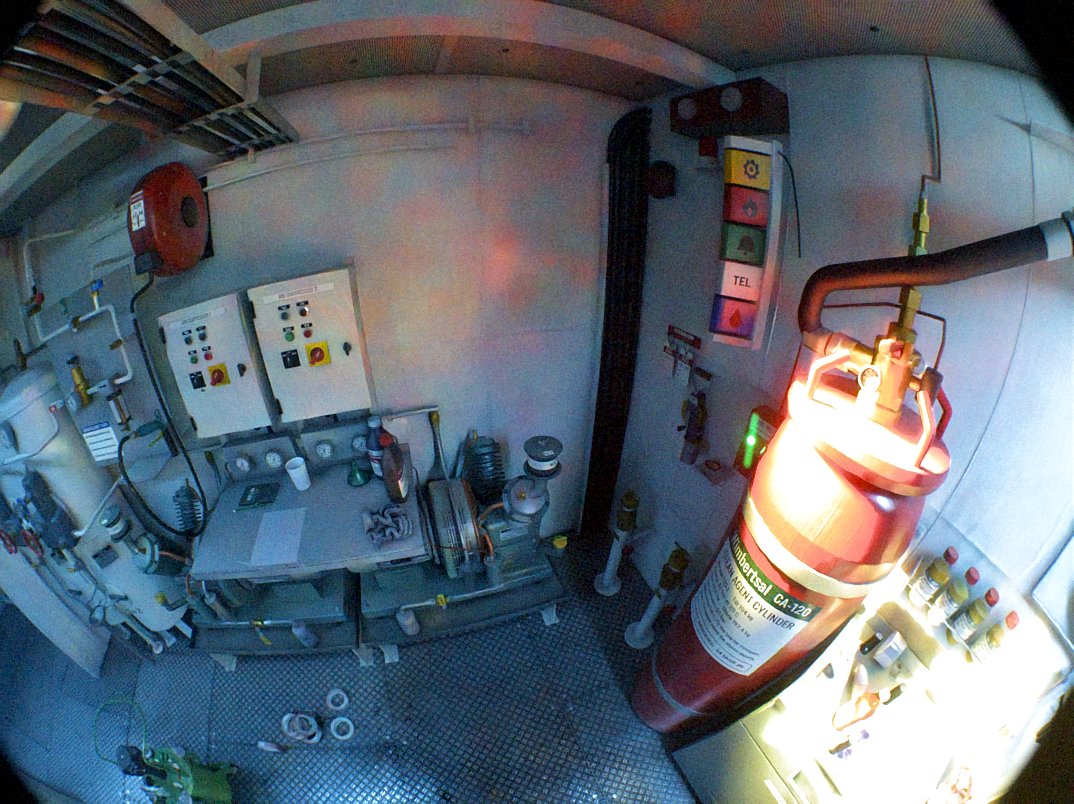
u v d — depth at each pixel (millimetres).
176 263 630
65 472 565
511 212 1168
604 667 1301
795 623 468
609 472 1869
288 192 881
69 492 576
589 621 1530
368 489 1114
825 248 617
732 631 599
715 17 385
